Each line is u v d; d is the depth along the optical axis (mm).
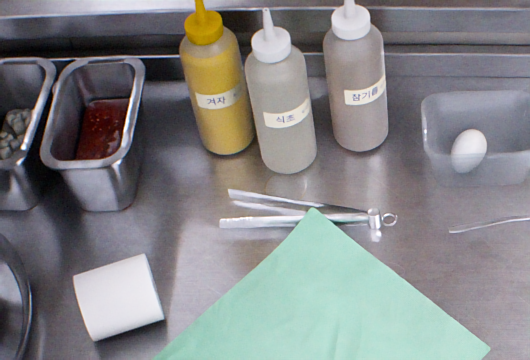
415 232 1270
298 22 1276
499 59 1374
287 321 1206
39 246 1267
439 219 1280
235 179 1316
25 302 1217
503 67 1386
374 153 1335
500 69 1389
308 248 1256
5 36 1289
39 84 1314
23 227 1282
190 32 1187
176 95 1392
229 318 1209
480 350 1185
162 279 1239
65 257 1258
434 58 1375
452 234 1268
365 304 1217
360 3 1259
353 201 1295
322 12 1263
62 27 1279
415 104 1377
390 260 1250
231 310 1215
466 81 1398
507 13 1260
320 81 1401
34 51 1391
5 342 1193
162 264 1250
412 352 1183
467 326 1202
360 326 1202
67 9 1266
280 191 1305
